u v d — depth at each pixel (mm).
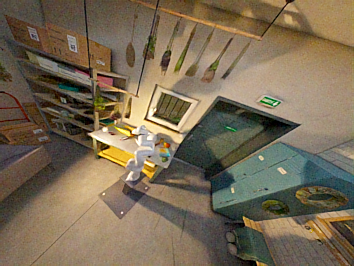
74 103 1493
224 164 1822
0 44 1117
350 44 740
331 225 860
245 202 1182
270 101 1036
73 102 1476
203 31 927
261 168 1233
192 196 1662
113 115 1067
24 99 1511
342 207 845
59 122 1767
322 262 808
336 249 783
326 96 936
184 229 1241
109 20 1078
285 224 1109
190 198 1620
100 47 1048
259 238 1114
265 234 1200
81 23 1168
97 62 1105
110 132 1438
